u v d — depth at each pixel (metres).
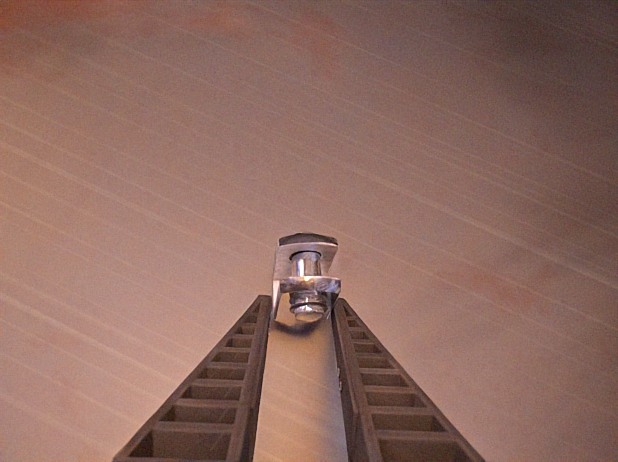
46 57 0.259
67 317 0.206
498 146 0.268
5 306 0.205
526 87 0.288
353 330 0.170
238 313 0.215
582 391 0.217
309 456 0.194
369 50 0.286
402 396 0.131
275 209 0.237
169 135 0.248
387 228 0.240
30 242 0.218
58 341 0.202
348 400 0.133
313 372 0.208
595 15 0.320
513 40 0.303
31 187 0.228
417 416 0.121
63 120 0.245
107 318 0.208
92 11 0.276
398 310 0.223
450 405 0.208
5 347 0.199
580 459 0.205
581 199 0.259
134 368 0.201
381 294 0.225
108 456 0.187
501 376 0.216
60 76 0.255
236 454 0.102
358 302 0.223
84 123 0.245
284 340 0.212
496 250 0.241
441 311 0.225
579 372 0.220
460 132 0.269
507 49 0.299
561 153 0.271
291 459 0.193
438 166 0.258
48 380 0.195
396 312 0.223
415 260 0.234
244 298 0.218
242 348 0.151
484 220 0.248
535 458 0.203
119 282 0.215
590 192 0.262
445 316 0.224
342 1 0.300
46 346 0.201
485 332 0.223
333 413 0.202
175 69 0.265
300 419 0.200
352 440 0.123
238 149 0.249
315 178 0.247
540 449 0.205
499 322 0.226
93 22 0.273
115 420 0.192
